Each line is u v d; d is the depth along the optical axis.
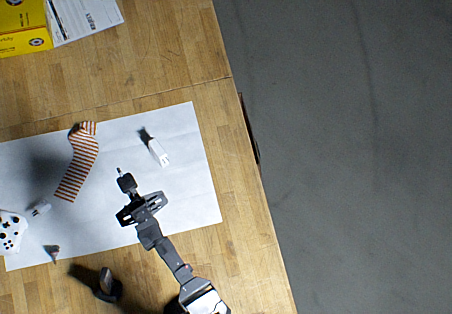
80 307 3.648
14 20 3.926
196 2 4.085
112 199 3.792
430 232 4.533
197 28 4.041
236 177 3.801
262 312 3.608
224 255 3.692
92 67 4.000
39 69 4.009
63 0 4.118
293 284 4.477
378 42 4.893
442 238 4.520
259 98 4.816
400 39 4.893
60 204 3.795
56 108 3.943
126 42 4.034
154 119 3.904
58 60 4.019
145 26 4.056
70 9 4.101
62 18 4.088
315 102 4.794
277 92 4.823
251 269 3.668
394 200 4.596
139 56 4.008
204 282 3.196
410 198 4.596
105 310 3.639
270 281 3.648
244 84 4.847
